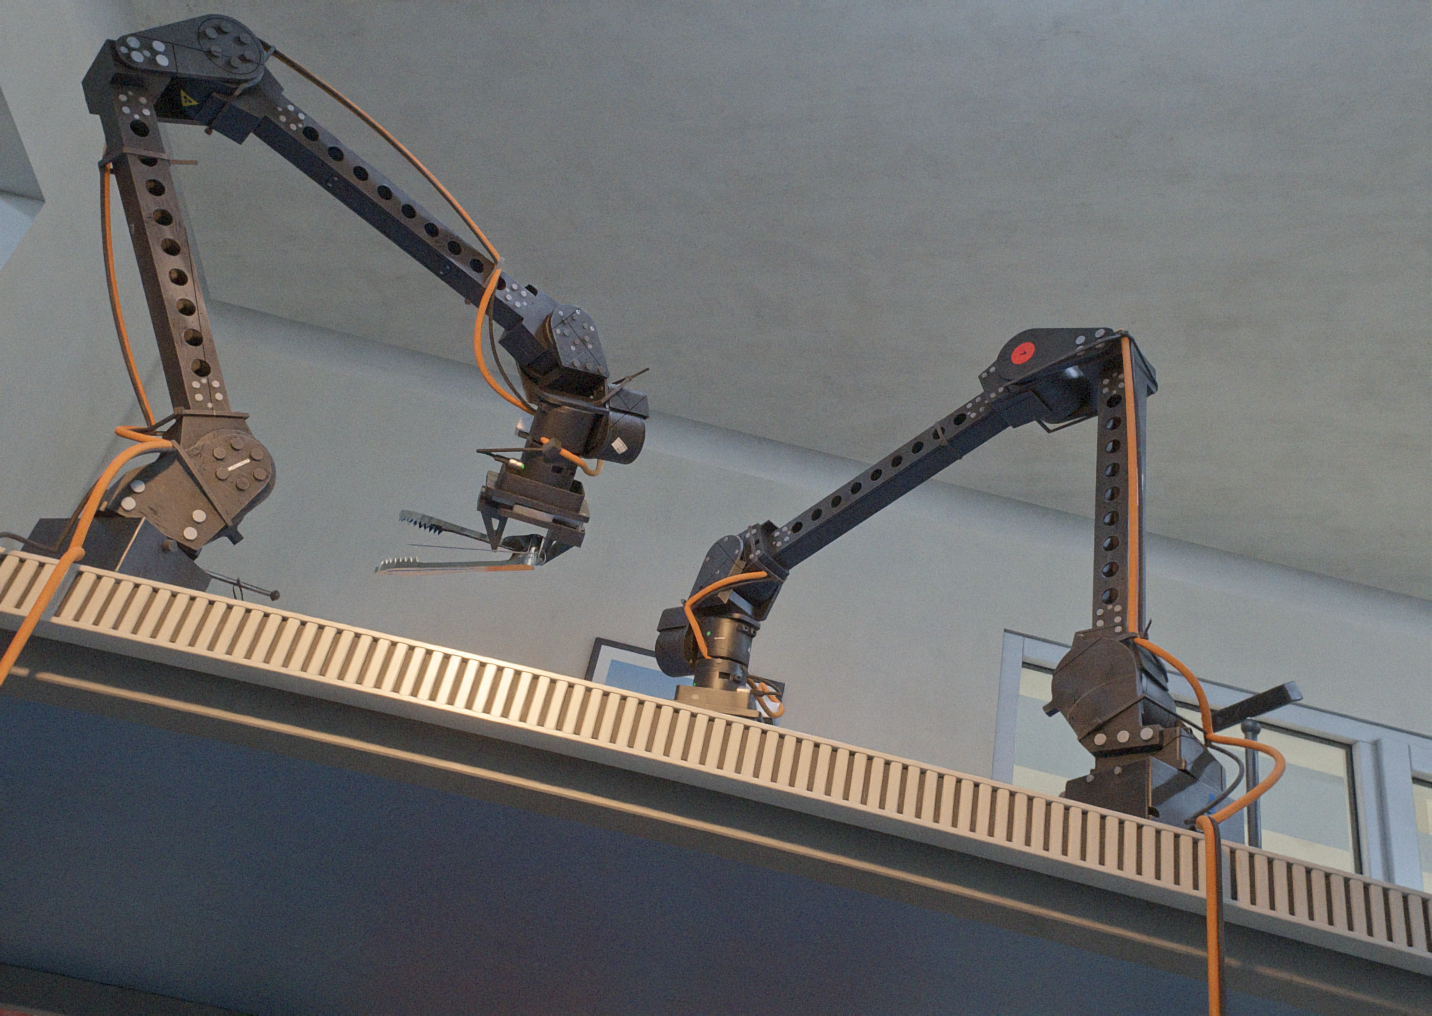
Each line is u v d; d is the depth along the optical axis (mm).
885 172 2660
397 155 2886
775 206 2787
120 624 957
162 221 1229
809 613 3260
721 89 2577
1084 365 1361
